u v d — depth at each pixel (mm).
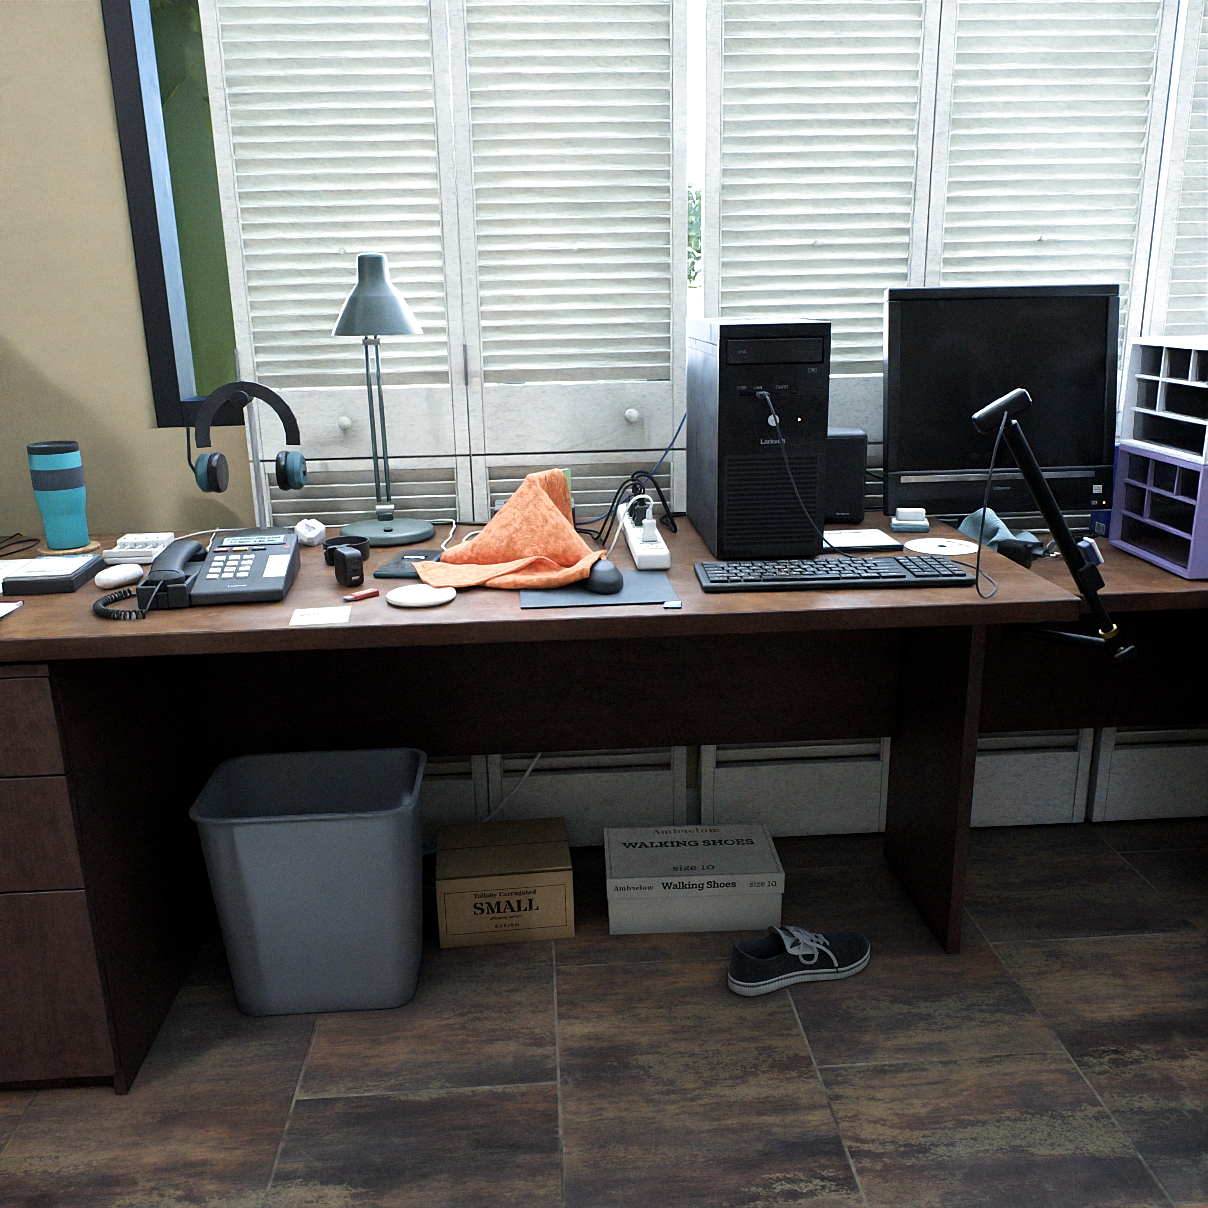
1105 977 1902
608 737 2169
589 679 2132
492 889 2001
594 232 2011
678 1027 1795
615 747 2176
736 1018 1814
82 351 2065
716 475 1710
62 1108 1642
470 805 2314
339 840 1737
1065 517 2224
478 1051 1748
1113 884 2193
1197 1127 1562
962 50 1978
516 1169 1511
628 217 2008
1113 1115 1587
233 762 1928
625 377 2103
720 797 2347
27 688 1459
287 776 1954
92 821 1576
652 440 2123
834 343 2109
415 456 2122
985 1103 1615
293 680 2094
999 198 2043
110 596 1567
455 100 1932
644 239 2028
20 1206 1466
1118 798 2410
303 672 2091
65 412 2094
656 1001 1861
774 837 2407
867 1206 1439
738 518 1719
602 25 1919
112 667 1670
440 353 2069
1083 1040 1745
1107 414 1976
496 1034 1787
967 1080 1663
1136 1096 1623
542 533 1673
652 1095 1645
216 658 2072
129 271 2035
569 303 2054
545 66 1938
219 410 2126
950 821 1931
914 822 2121
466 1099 1644
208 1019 1838
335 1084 1681
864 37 1949
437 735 2144
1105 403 1974
